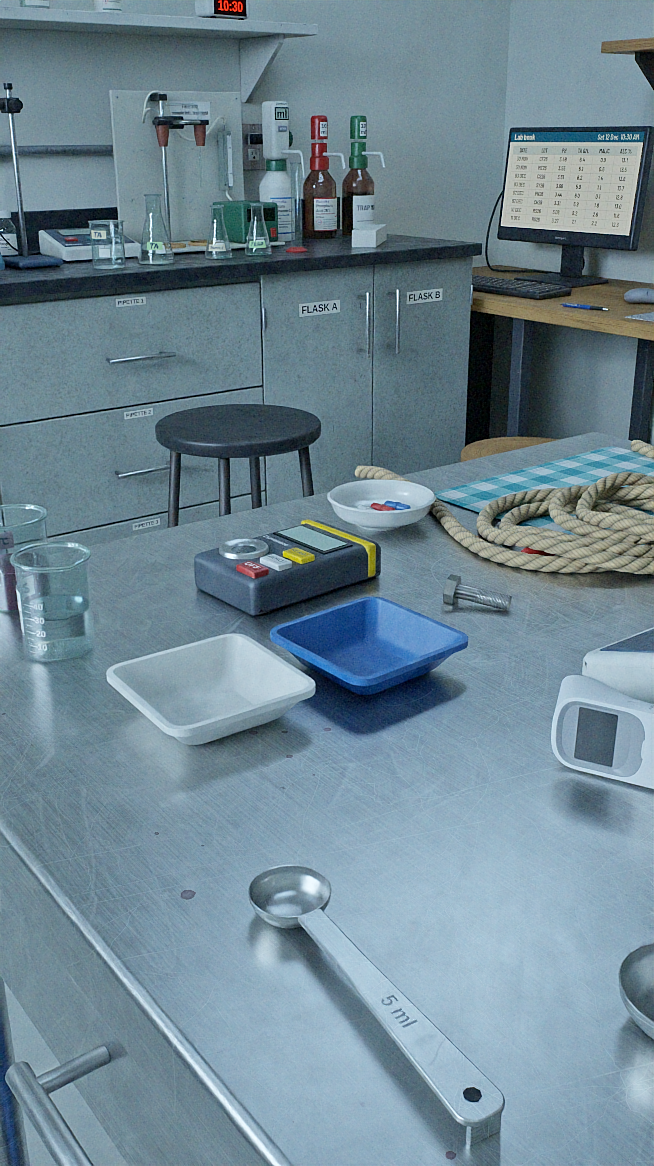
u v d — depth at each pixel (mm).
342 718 591
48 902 464
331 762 550
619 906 446
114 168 2879
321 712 597
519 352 2967
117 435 2451
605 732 528
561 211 3236
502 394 3883
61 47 2712
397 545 837
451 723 585
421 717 591
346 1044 380
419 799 519
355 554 755
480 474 1009
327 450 2810
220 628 699
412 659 606
